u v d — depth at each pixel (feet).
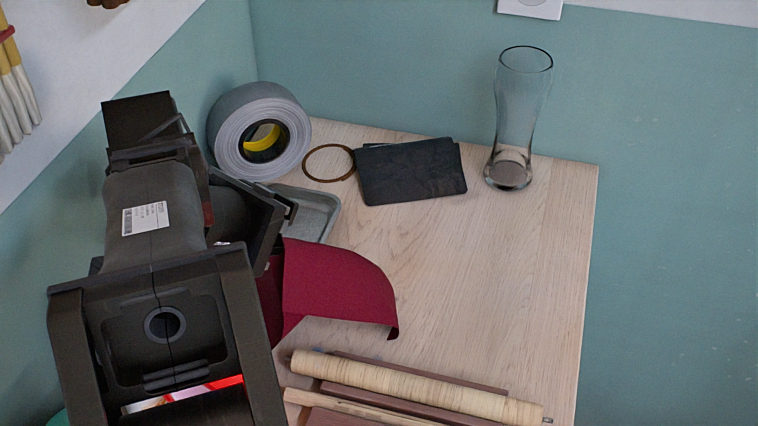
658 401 4.750
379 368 2.627
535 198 3.470
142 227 1.293
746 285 3.911
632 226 3.855
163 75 2.932
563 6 3.159
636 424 4.975
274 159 3.486
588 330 4.481
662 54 3.182
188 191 1.497
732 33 3.040
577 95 3.428
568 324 2.925
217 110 3.300
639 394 4.755
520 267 3.148
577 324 2.925
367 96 3.760
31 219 2.317
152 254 1.154
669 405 4.747
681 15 3.052
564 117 3.526
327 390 2.628
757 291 3.918
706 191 3.586
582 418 5.096
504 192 3.500
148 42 2.789
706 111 3.304
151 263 1.083
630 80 3.304
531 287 3.066
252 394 1.040
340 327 2.911
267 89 3.308
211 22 3.244
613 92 3.367
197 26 3.127
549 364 2.786
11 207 2.217
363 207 3.421
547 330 2.903
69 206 2.495
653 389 4.684
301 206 3.412
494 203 3.443
